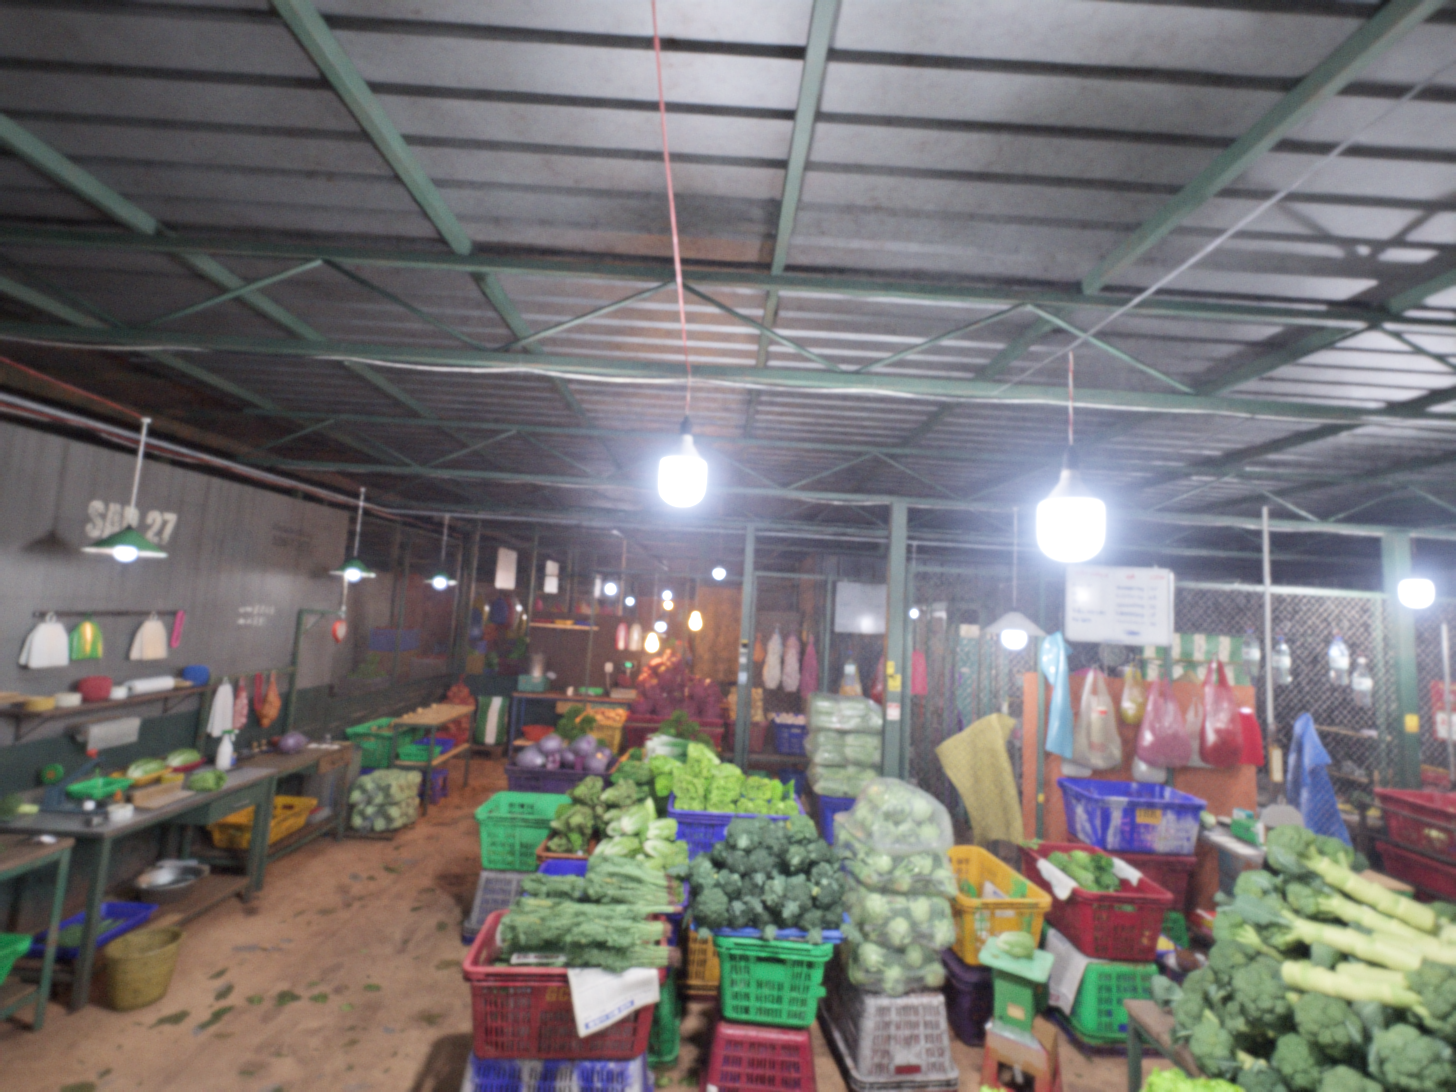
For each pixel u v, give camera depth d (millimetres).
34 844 2817
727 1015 2535
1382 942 1952
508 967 2313
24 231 2349
